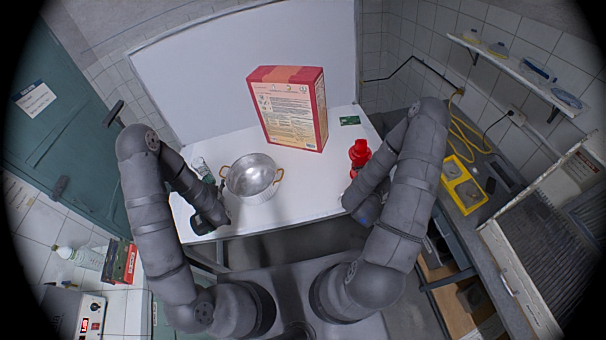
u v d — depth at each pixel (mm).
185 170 452
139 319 533
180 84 954
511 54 681
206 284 1159
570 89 462
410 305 1134
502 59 650
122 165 292
